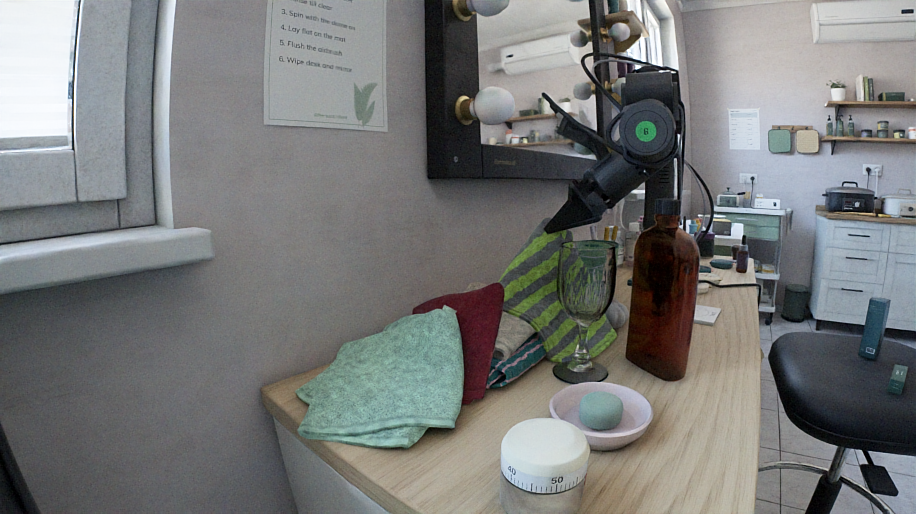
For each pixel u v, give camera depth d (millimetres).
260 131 414
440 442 338
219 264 391
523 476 228
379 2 517
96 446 281
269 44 405
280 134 434
